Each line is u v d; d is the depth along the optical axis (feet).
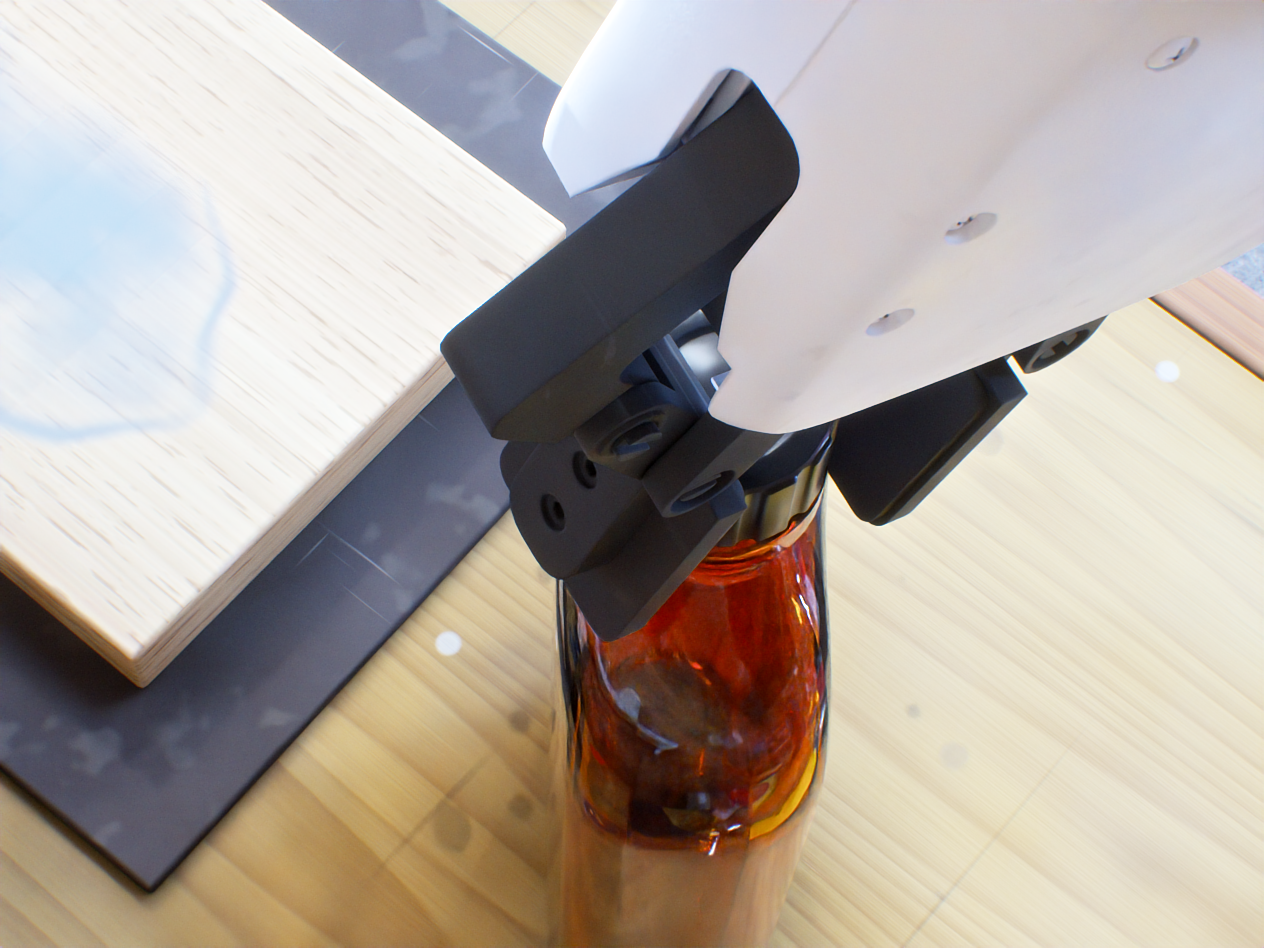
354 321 1.909
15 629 1.865
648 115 0.924
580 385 0.958
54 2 2.017
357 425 1.873
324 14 2.096
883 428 1.254
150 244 1.927
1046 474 1.960
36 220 1.933
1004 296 0.934
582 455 1.132
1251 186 0.962
